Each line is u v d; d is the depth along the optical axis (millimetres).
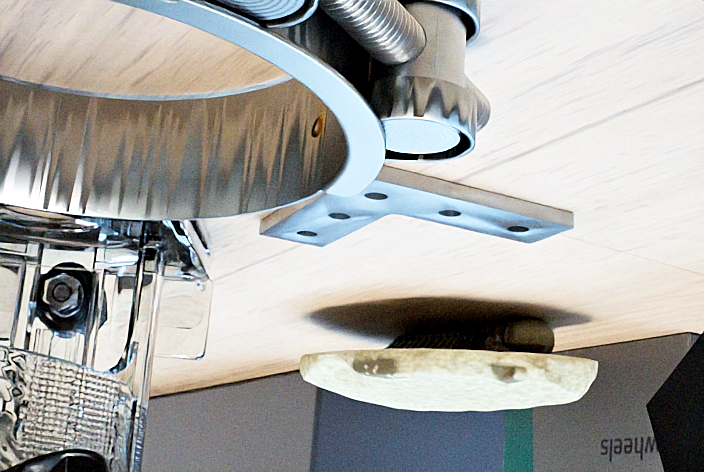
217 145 199
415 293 353
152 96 207
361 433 520
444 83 143
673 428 102
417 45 144
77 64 194
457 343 381
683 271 301
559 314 368
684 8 156
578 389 352
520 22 166
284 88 193
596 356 417
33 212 295
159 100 206
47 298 308
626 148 213
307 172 180
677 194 238
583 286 327
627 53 172
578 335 401
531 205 251
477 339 378
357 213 258
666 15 158
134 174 202
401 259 312
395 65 145
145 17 174
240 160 195
